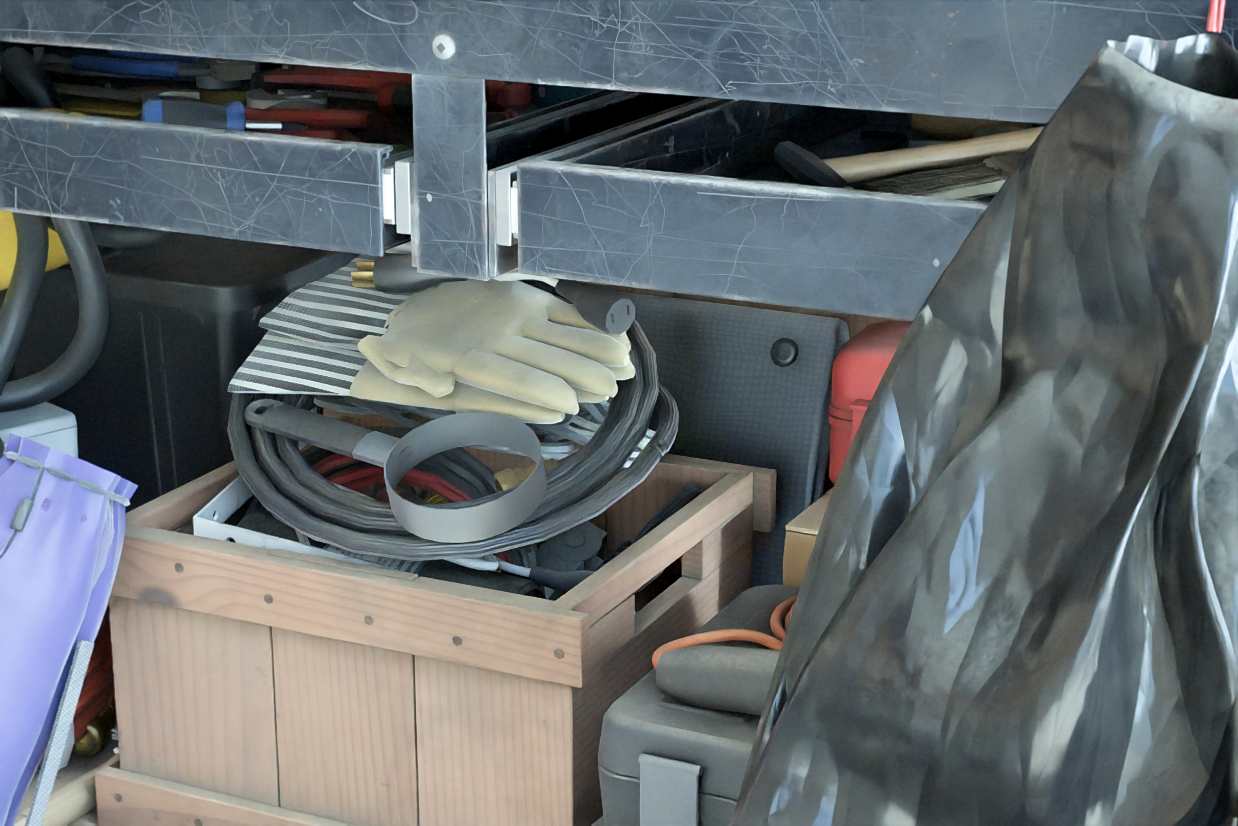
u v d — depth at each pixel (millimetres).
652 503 1575
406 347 1441
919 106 972
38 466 1357
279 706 1423
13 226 1625
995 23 947
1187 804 830
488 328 1443
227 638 1427
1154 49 872
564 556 1524
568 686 1322
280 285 1686
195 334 1681
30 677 1339
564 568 1517
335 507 1384
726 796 1213
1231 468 837
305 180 1128
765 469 1549
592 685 1347
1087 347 861
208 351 1681
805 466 1646
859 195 997
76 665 1361
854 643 865
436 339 1456
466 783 1374
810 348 1653
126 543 1426
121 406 1739
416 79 1085
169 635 1447
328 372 1455
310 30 1103
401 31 1080
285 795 1440
